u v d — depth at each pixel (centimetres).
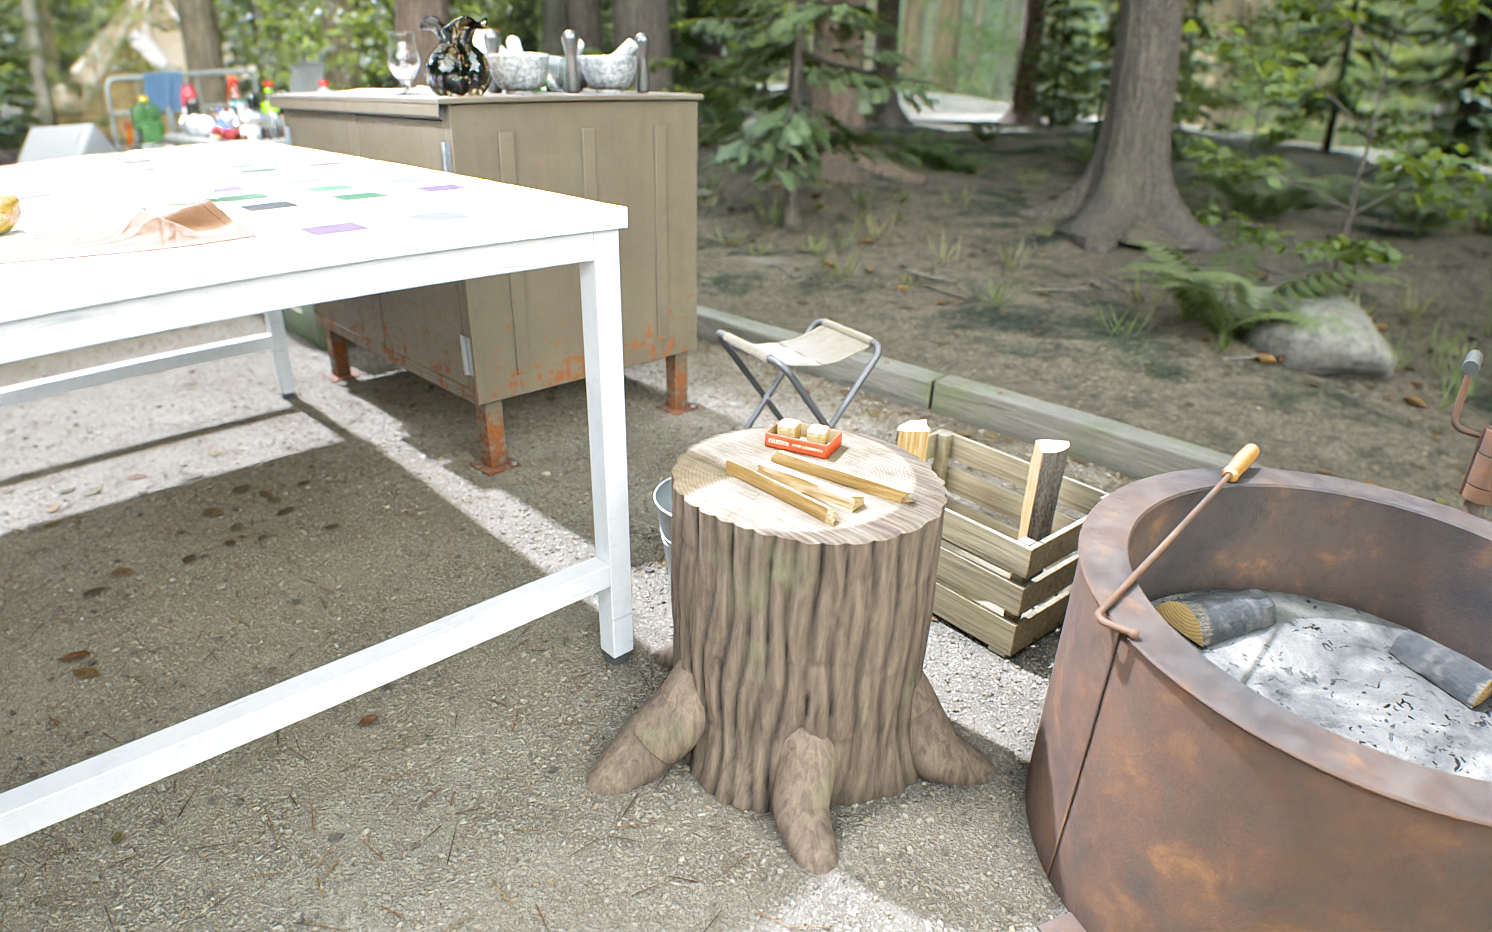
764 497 118.4
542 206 123.6
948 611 170.4
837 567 109.2
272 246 94.8
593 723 143.6
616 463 140.8
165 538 193.0
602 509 144.0
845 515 114.3
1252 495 134.9
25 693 141.4
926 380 278.5
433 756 135.2
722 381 302.8
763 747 124.5
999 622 161.0
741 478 123.0
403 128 206.2
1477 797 72.3
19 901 103.1
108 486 215.8
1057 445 168.6
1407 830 73.9
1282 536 137.8
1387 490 133.4
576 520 207.5
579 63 234.3
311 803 124.7
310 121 245.0
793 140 463.8
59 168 188.6
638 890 114.1
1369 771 76.1
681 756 132.8
